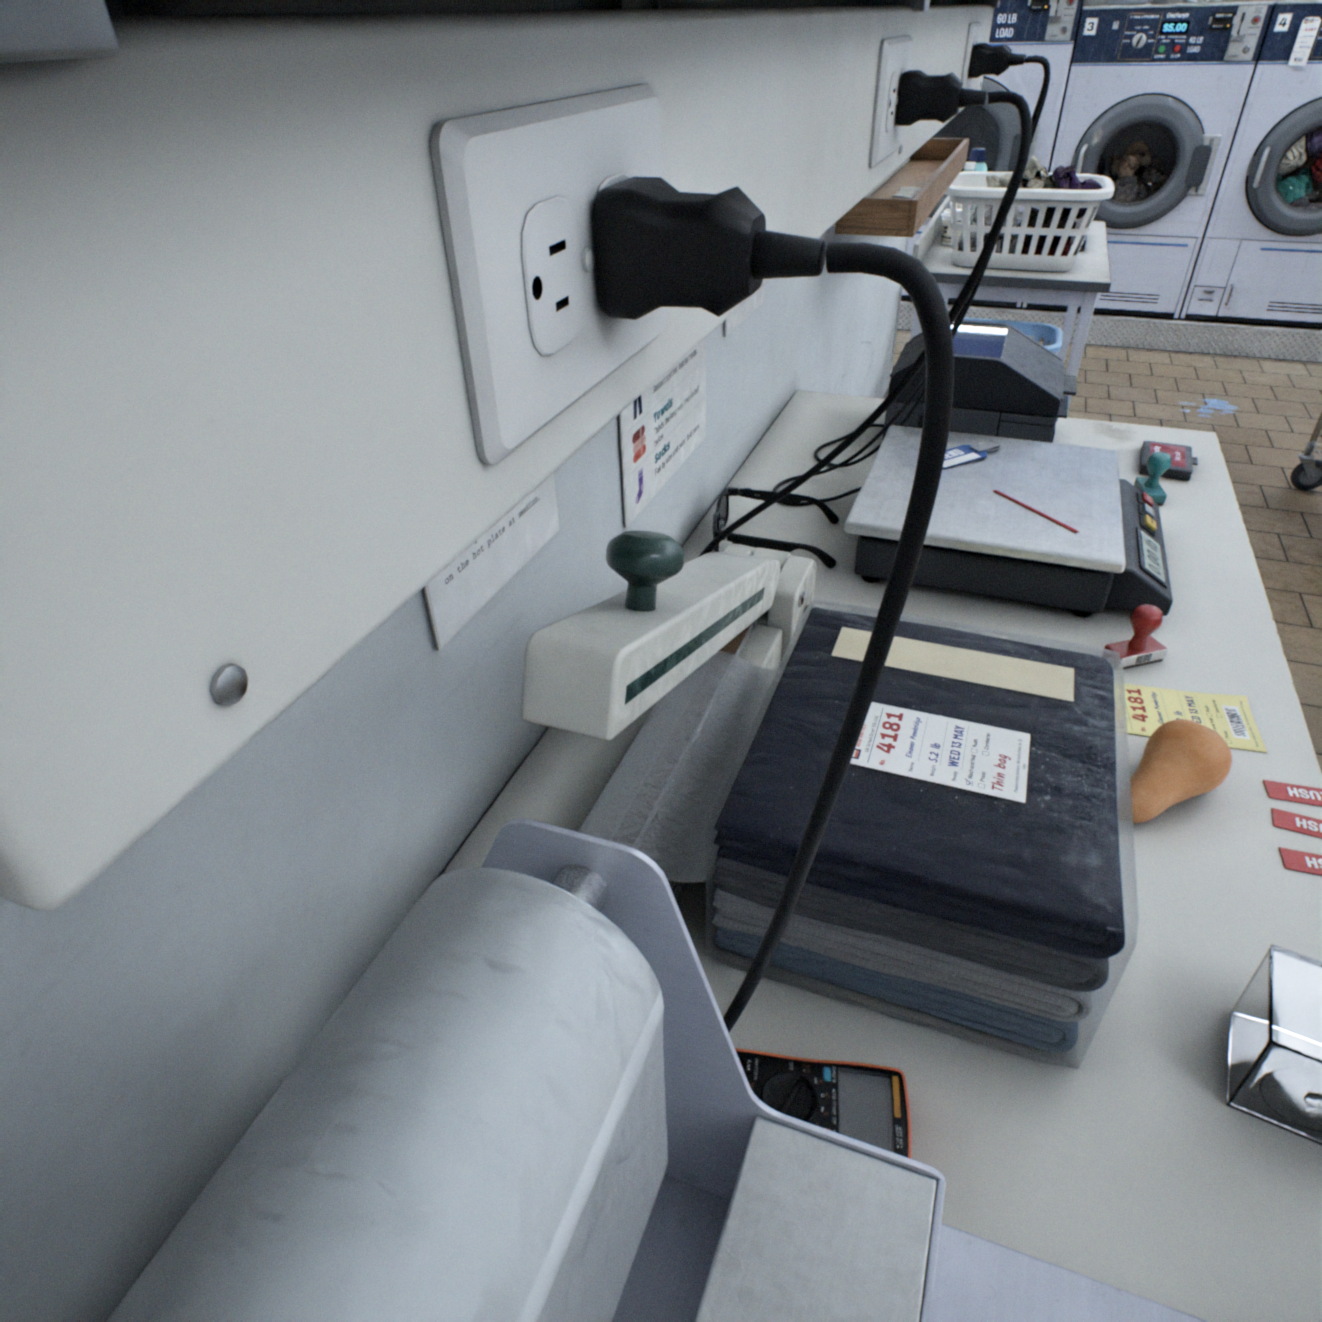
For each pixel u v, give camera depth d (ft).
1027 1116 1.906
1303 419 12.681
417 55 0.532
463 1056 0.907
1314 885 2.384
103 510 0.397
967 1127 1.891
